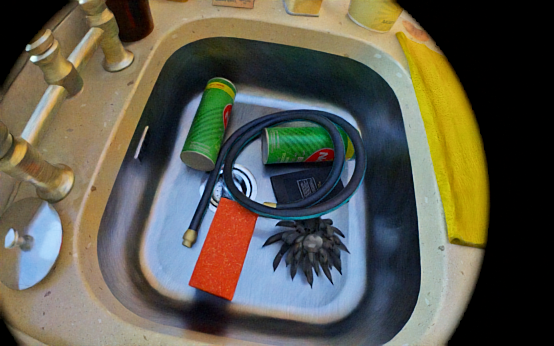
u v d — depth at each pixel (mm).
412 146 307
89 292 205
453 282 211
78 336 190
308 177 426
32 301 198
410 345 196
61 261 212
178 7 360
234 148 438
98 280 234
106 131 265
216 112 407
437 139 263
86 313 198
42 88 248
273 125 449
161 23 342
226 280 327
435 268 233
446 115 286
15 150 168
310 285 356
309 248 342
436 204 249
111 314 200
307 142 389
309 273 358
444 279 215
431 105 286
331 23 354
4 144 154
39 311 195
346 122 383
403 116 335
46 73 195
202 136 387
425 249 255
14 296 198
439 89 304
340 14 367
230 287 324
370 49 348
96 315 197
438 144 260
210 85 431
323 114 415
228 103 429
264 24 357
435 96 299
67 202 234
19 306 195
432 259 240
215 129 400
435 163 255
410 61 315
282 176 428
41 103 197
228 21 361
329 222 348
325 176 427
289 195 414
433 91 302
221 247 344
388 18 318
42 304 198
